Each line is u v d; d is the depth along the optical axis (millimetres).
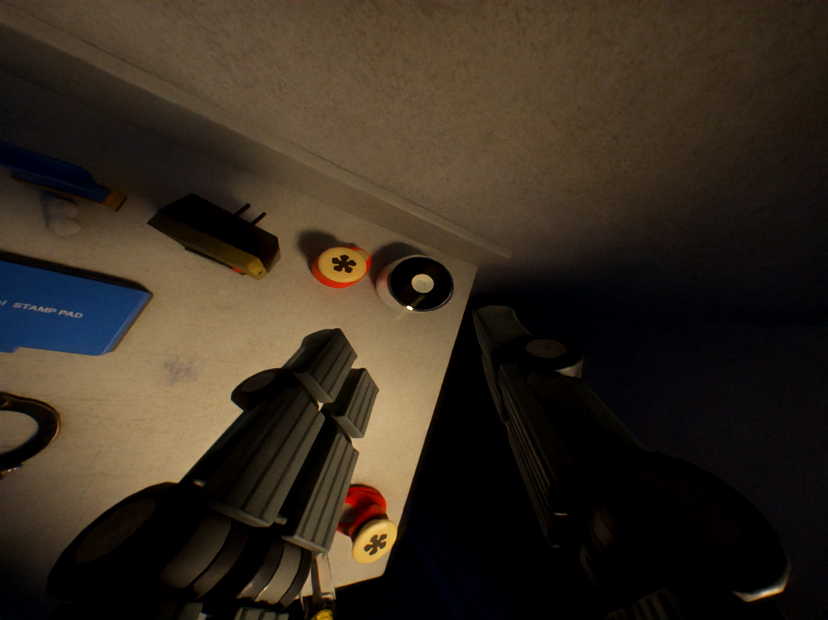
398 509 334
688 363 569
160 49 178
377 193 270
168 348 234
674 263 332
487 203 282
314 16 141
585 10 118
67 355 205
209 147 241
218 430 249
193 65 185
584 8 117
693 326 587
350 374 101
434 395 371
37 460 195
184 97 196
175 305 238
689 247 289
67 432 203
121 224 224
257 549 51
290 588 54
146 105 202
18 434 191
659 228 266
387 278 300
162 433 229
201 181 253
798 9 105
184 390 238
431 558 899
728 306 441
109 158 223
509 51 139
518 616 637
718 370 527
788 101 137
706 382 534
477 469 905
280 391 62
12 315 182
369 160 250
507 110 172
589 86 148
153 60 187
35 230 201
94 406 210
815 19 107
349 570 300
